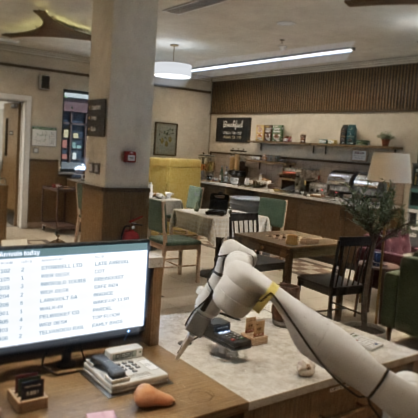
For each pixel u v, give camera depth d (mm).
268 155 9639
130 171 4571
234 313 1171
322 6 5283
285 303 1158
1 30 7565
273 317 2463
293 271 7252
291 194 8474
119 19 4370
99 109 4495
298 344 1159
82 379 1778
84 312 1840
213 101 11150
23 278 1707
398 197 7684
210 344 2172
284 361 2045
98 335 1881
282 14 5694
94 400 1640
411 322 4367
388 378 1122
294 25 6148
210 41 7396
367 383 1128
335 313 5169
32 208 9271
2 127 10561
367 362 1132
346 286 4624
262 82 9956
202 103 11080
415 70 7461
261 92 9968
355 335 2338
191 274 6702
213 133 11164
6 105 9786
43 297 1751
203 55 8559
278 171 9621
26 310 1723
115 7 4339
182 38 7316
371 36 6437
